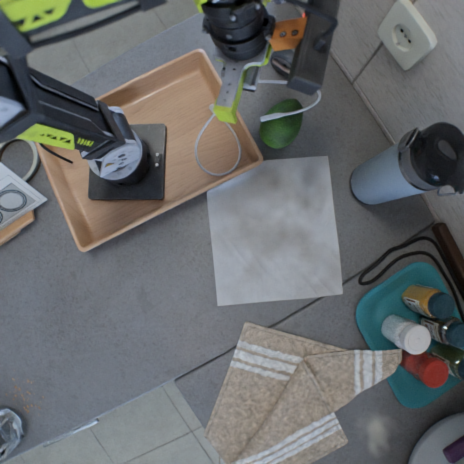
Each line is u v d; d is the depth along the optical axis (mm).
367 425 579
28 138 311
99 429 1469
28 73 221
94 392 595
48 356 601
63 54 1575
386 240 597
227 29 304
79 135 361
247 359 588
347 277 596
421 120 491
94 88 627
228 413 584
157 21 1571
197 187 604
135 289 604
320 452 574
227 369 592
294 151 610
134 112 616
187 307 600
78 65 1569
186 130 611
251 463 561
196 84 616
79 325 603
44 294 607
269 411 582
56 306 606
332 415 564
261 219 604
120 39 1571
